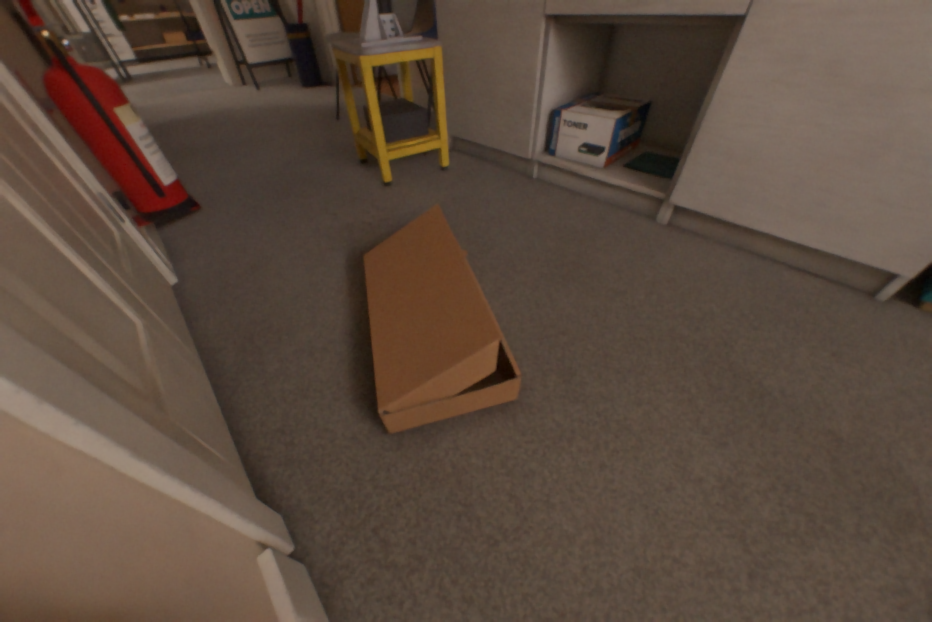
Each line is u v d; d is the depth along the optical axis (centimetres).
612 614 44.3
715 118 87.9
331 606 46.2
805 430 60.7
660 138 135.7
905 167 69.2
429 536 51.6
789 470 56.0
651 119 134.8
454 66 143.6
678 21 86.9
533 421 64.4
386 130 136.9
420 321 65.1
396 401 57.3
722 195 94.9
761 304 83.9
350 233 118.2
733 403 65.1
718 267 95.2
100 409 26.8
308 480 58.4
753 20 74.8
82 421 24.0
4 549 16.2
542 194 133.0
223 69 329.1
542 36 111.2
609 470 57.3
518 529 51.7
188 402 53.5
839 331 76.6
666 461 57.9
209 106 274.6
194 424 50.2
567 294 89.9
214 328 86.8
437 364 56.7
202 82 360.2
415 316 66.7
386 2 120.2
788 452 58.1
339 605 46.3
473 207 127.8
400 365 61.3
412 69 227.4
